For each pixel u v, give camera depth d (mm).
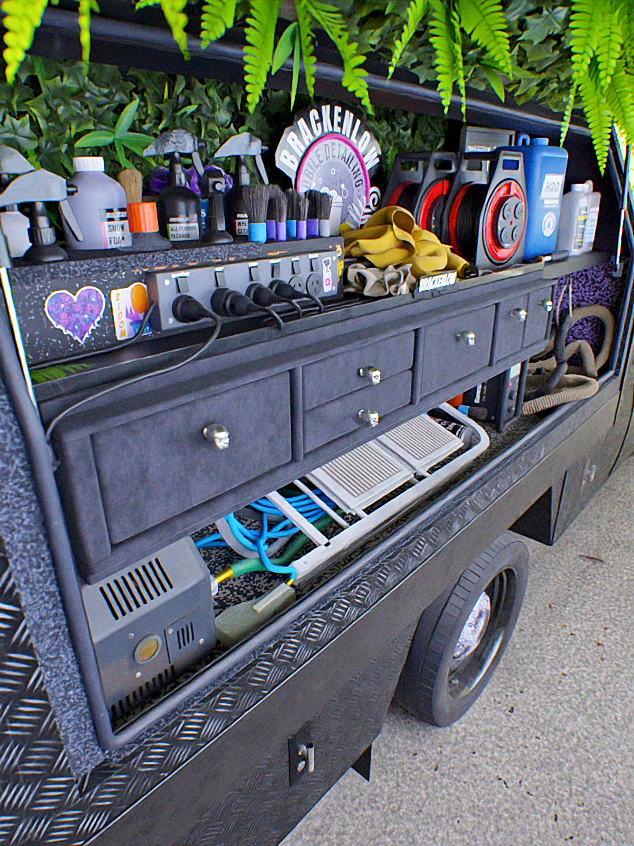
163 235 1002
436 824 1482
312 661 962
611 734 1723
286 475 883
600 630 2146
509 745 1700
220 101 1238
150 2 452
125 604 750
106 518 668
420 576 1207
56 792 622
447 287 1204
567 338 2262
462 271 1371
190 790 802
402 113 1733
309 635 940
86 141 1025
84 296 752
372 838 1451
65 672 621
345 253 1344
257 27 501
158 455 695
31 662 556
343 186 1471
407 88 1037
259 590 1060
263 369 790
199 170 993
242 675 830
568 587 2386
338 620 999
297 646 921
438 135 1883
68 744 650
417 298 1132
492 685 1916
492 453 1597
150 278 803
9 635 530
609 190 1997
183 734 763
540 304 1489
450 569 1327
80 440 604
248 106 1292
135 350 795
